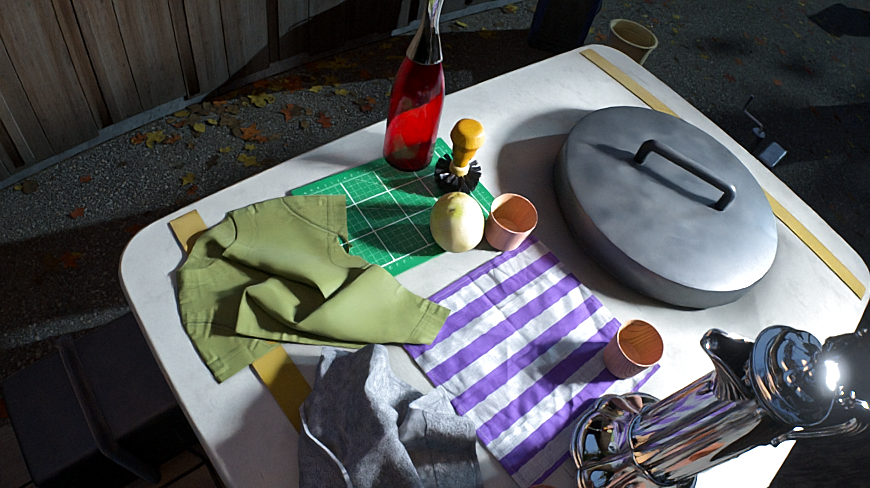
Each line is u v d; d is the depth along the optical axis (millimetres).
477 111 839
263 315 567
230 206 658
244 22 2071
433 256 655
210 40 2024
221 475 470
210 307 568
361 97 2378
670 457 424
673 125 815
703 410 381
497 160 779
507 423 544
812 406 299
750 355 343
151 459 863
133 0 1665
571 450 525
